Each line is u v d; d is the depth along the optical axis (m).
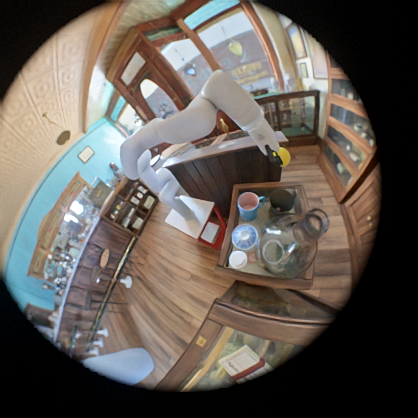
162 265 1.353
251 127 0.172
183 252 1.343
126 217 2.129
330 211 0.369
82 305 0.668
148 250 1.716
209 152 0.580
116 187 1.881
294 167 0.995
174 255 1.382
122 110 3.017
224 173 0.659
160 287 1.086
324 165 0.533
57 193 2.055
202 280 0.930
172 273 1.182
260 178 0.539
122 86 1.551
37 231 1.174
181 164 0.764
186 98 1.594
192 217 0.756
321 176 0.592
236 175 0.621
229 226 0.460
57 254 1.555
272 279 0.194
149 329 0.577
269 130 0.155
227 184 0.730
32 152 0.758
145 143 0.306
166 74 1.235
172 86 1.443
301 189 0.296
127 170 0.360
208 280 0.896
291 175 0.985
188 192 1.079
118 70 1.134
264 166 0.461
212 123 0.166
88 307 0.507
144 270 1.432
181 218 0.812
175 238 1.593
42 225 1.330
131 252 1.918
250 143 0.416
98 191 1.728
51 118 0.838
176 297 0.889
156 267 1.374
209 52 0.934
